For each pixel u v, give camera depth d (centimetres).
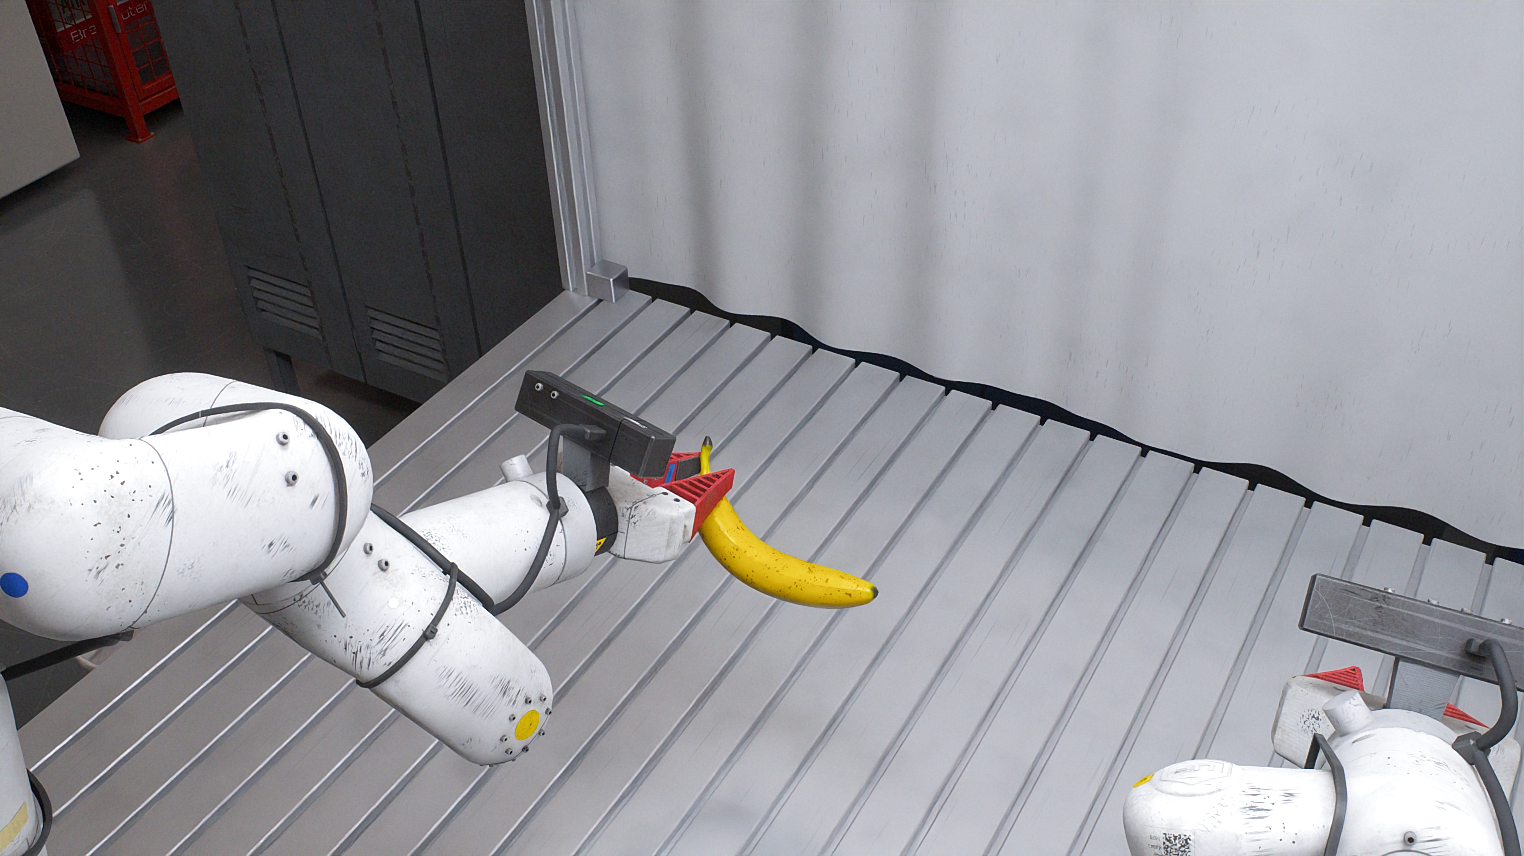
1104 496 148.3
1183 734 123.7
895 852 115.1
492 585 89.3
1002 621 134.8
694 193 172.1
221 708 129.1
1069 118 141.0
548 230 222.0
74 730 127.6
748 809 118.8
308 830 118.4
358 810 119.9
